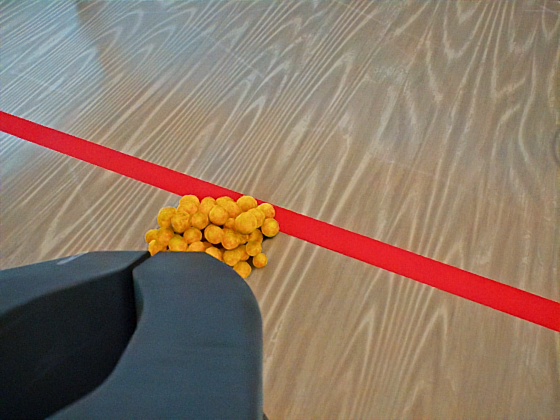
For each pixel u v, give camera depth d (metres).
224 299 0.076
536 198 0.242
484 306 0.206
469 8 0.358
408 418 0.178
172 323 0.067
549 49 0.322
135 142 0.276
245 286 0.085
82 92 0.306
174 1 0.376
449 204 0.241
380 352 0.194
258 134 0.277
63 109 0.296
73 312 0.085
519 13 0.352
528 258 0.220
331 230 0.233
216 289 0.081
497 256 0.221
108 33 0.349
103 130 0.283
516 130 0.274
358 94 0.298
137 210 0.244
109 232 0.236
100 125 0.286
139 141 0.276
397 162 0.260
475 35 0.335
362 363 0.191
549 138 0.269
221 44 0.337
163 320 0.067
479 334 0.198
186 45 0.337
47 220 0.241
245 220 0.212
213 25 0.352
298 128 0.280
